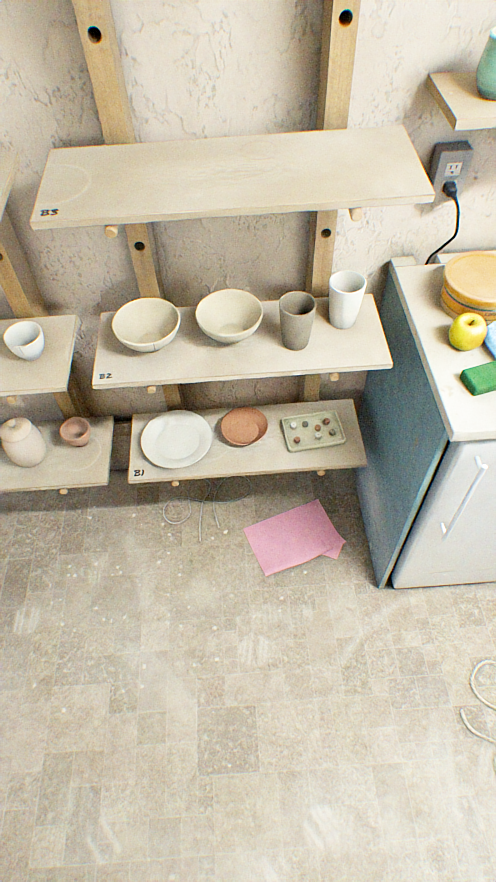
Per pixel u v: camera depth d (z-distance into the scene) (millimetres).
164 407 1877
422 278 1375
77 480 1573
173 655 1734
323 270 1326
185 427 1657
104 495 2092
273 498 2057
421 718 1603
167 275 1452
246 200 934
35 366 1283
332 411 1658
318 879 1396
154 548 1955
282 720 1614
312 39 1048
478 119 976
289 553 1913
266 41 1046
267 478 2110
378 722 1601
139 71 1073
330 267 1320
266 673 1692
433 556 1599
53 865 1433
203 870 1415
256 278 1477
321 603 1815
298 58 1071
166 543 1964
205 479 2111
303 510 2020
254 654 1727
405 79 1112
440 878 1388
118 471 2155
